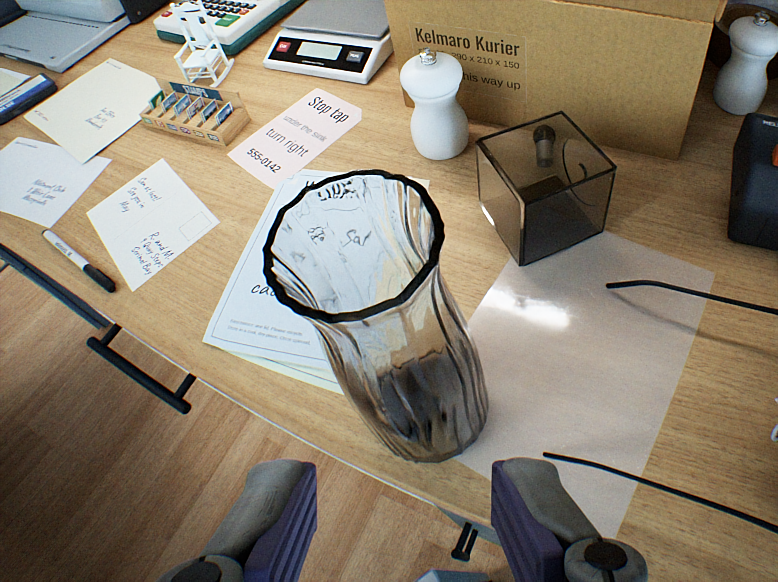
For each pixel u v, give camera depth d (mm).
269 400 326
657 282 340
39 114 615
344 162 499
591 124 473
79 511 946
